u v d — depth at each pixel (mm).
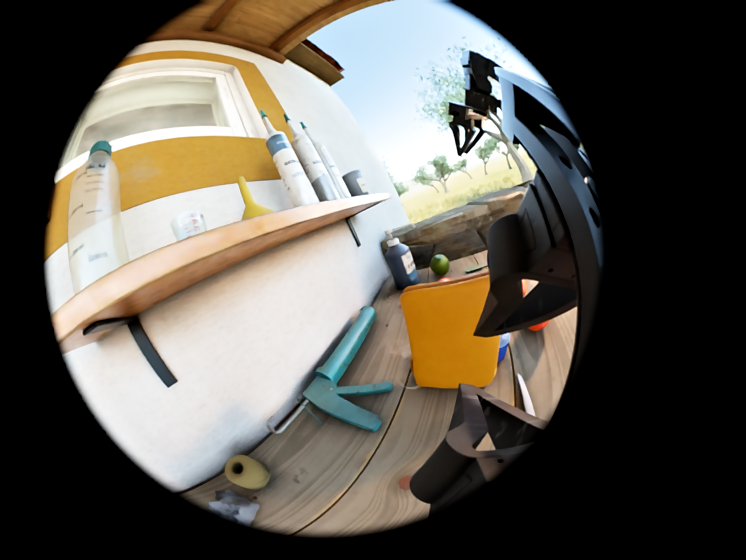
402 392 204
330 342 395
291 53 765
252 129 433
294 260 386
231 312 251
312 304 389
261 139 398
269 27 352
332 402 217
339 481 78
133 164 139
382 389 215
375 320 461
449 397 144
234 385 206
